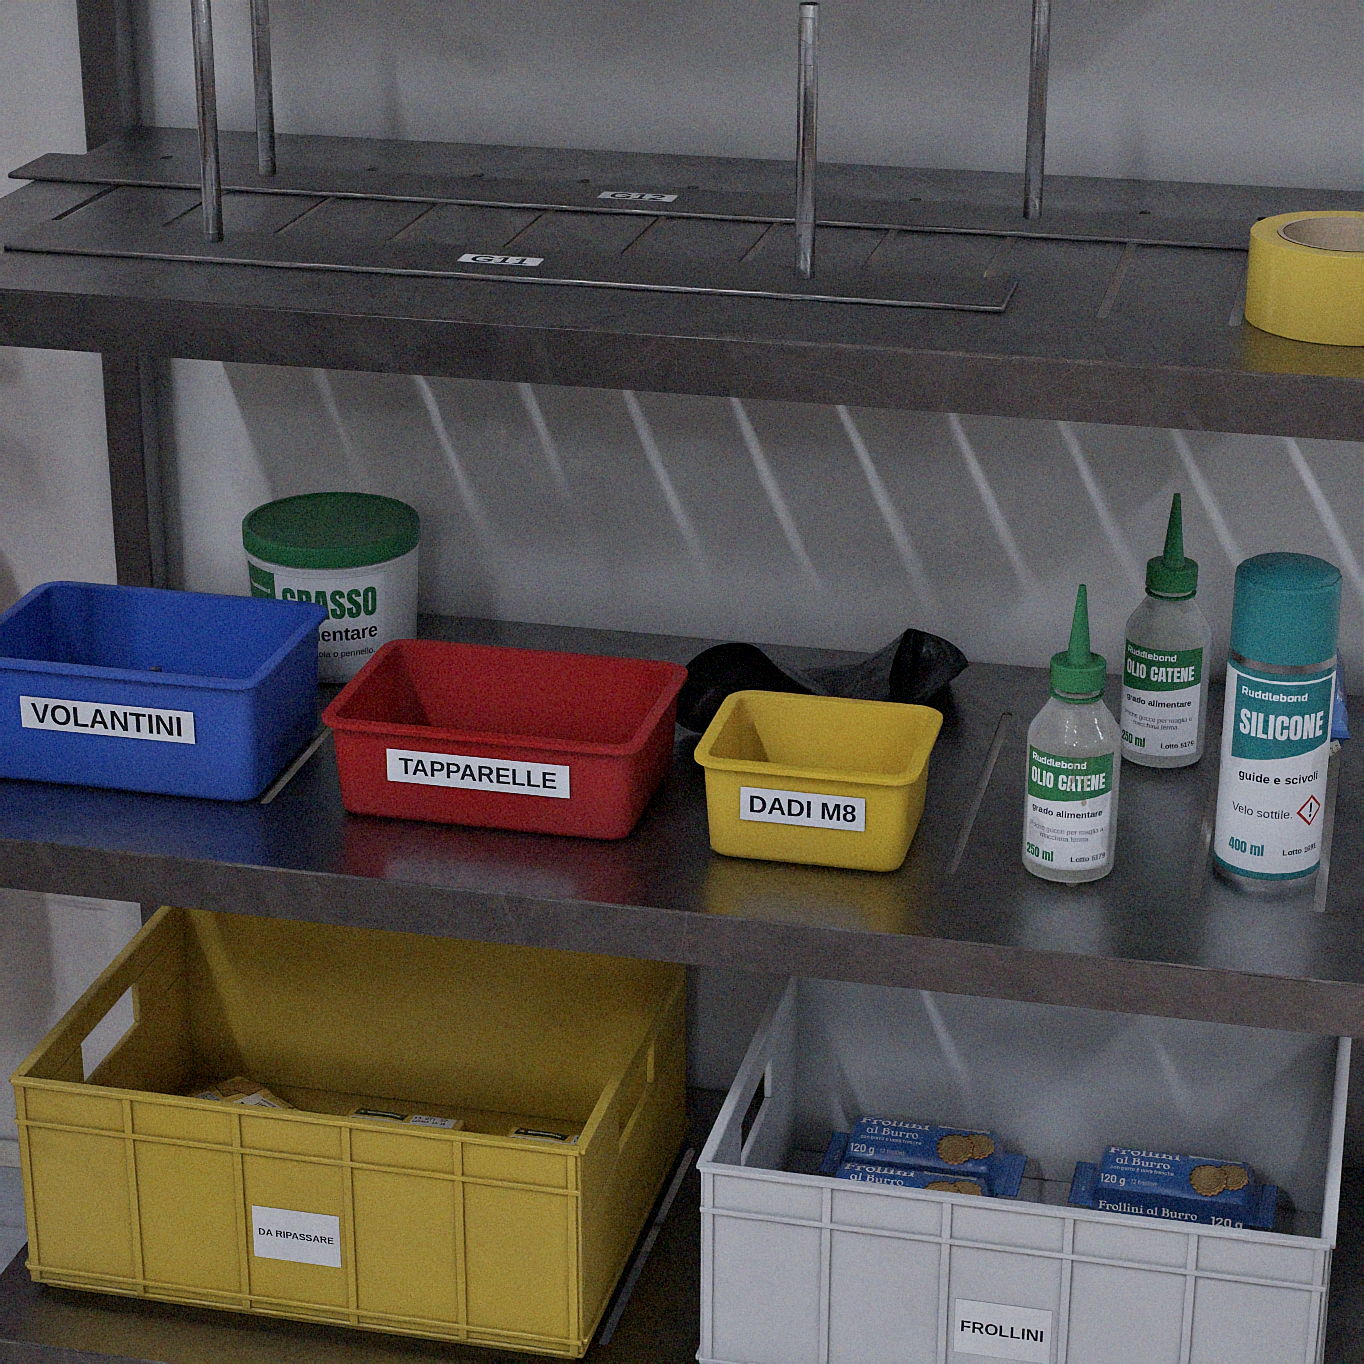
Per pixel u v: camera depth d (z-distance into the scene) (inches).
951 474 87.13
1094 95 82.33
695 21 84.11
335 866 75.89
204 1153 82.26
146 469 91.23
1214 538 86.02
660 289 71.61
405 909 75.38
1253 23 80.69
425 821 78.16
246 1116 81.51
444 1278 81.93
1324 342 67.59
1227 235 76.03
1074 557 87.18
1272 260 67.87
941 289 71.25
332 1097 94.32
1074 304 70.65
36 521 94.52
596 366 69.08
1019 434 86.24
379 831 77.78
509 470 90.24
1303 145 81.54
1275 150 81.75
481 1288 81.77
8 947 100.52
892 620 89.16
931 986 72.80
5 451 93.89
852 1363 79.91
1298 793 73.95
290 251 74.43
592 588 91.00
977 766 81.60
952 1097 89.63
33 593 83.44
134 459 91.10
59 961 100.25
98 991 87.54
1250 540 85.80
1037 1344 78.37
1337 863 76.13
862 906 73.89
